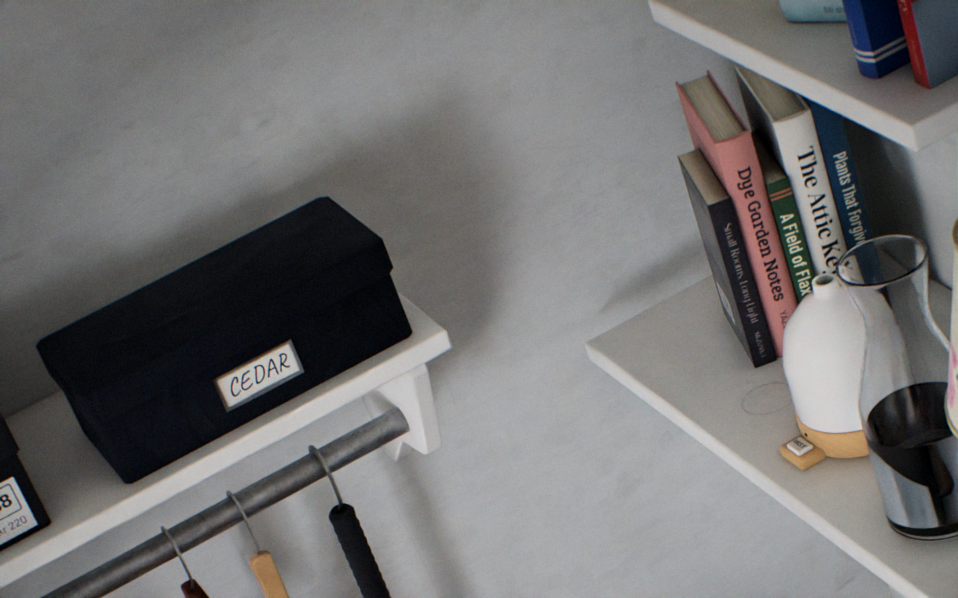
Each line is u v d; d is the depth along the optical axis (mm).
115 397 2160
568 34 2475
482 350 2584
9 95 2248
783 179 2304
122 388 2159
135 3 2265
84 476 2244
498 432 2636
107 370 2171
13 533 2179
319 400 2234
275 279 2215
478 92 2458
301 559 2592
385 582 2651
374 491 2597
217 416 2217
